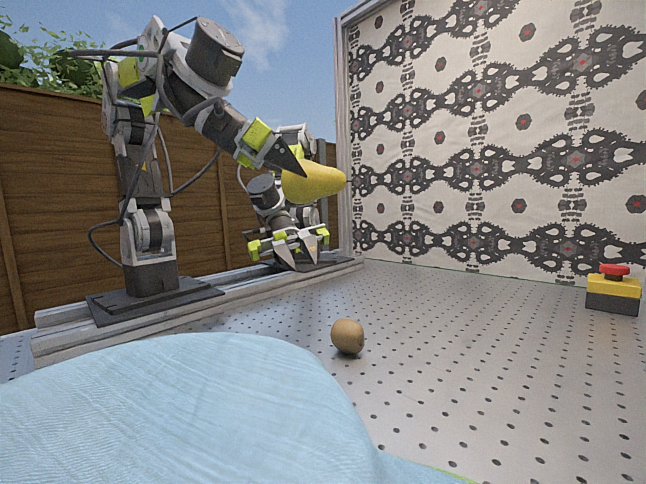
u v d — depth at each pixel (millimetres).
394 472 184
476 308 528
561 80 594
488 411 270
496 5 657
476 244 762
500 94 677
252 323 503
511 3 636
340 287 698
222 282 705
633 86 520
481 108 710
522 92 645
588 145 577
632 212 543
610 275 488
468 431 248
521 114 653
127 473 160
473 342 403
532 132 642
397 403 288
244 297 599
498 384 309
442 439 241
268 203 548
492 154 707
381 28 877
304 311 550
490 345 393
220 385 196
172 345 232
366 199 1005
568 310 498
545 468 209
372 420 267
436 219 832
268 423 157
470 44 708
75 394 188
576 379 310
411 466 204
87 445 169
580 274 613
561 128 605
